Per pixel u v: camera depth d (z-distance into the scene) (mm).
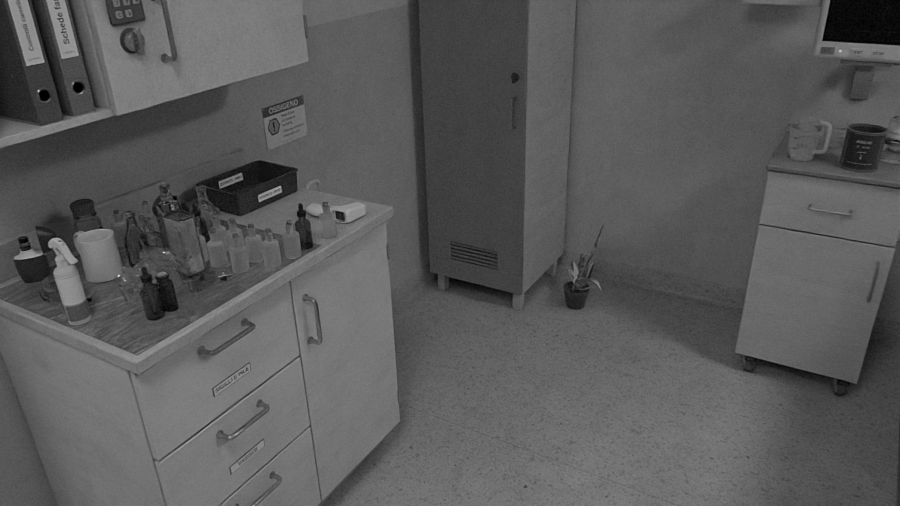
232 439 1623
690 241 3185
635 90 3040
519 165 2885
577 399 2644
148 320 1493
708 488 2230
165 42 1559
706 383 2708
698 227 3140
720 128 2923
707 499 2189
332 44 2530
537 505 2187
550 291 3378
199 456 1593
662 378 2744
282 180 2080
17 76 1364
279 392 1791
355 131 2750
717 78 2851
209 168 2136
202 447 1596
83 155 1803
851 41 2285
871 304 2405
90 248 1613
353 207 1924
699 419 2524
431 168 3119
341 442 2088
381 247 2056
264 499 1829
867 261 2357
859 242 2349
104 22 1428
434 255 3312
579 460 2357
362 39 2670
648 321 3115
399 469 2344
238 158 2228
